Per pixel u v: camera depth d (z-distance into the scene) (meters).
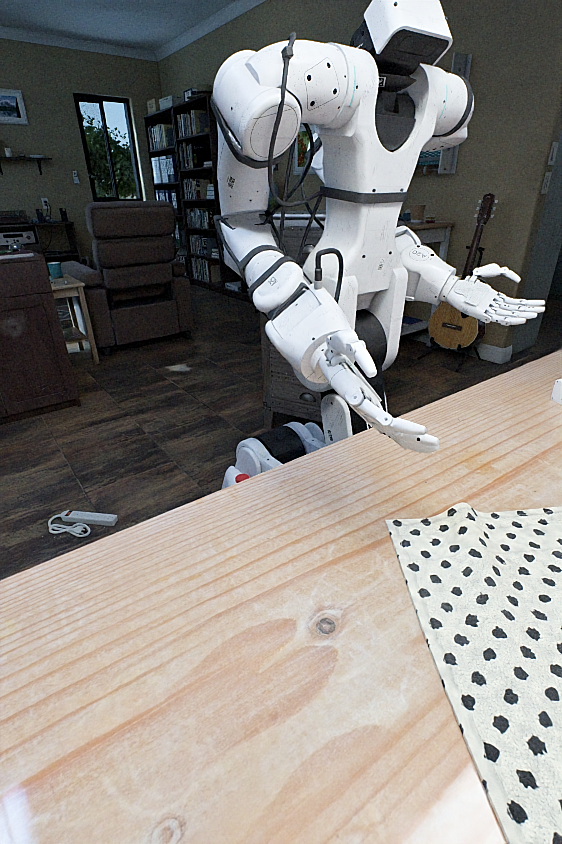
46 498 1.799
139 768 0.300
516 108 2.576
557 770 0.291
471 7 2.612
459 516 0.494
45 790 0.290
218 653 0.374
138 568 0.460
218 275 5.612
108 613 0.411
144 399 2.651
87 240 5.867
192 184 5.224
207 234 5.816
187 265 6.000
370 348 0.908
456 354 3.288
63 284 2.907
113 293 3.345
